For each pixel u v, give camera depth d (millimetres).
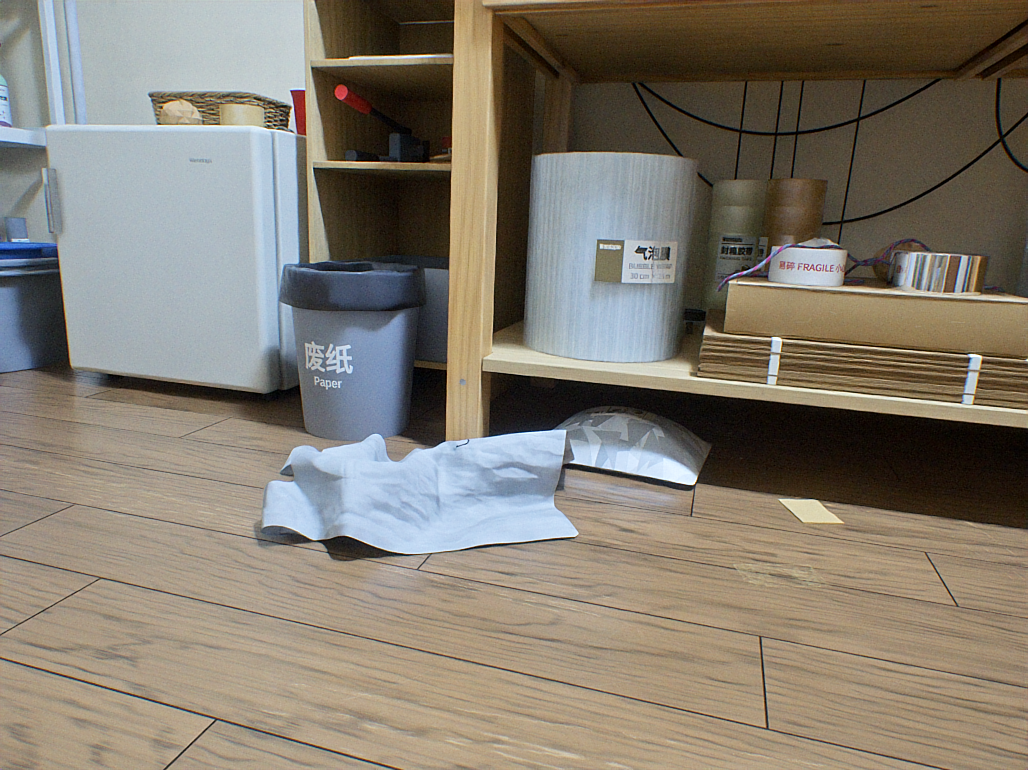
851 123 1369
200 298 1293
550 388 1555
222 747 487
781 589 731
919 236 1377
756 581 745
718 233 1338
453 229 1015
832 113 1375
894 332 897
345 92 1240
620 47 1164
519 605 680
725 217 1323
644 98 1469
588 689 563
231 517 846
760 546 827
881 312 897
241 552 762
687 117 1453
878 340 905
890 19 950
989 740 524
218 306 1285
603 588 718
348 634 624
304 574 721
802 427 1331
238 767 470
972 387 874
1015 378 859
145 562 732
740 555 803
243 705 529
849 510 945
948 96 1314
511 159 1380
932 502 985
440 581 719
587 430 1070
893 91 1338
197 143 1225
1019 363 856
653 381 977
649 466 1012
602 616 667
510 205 1406
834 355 915
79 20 1828
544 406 1404
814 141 1395
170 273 1300
